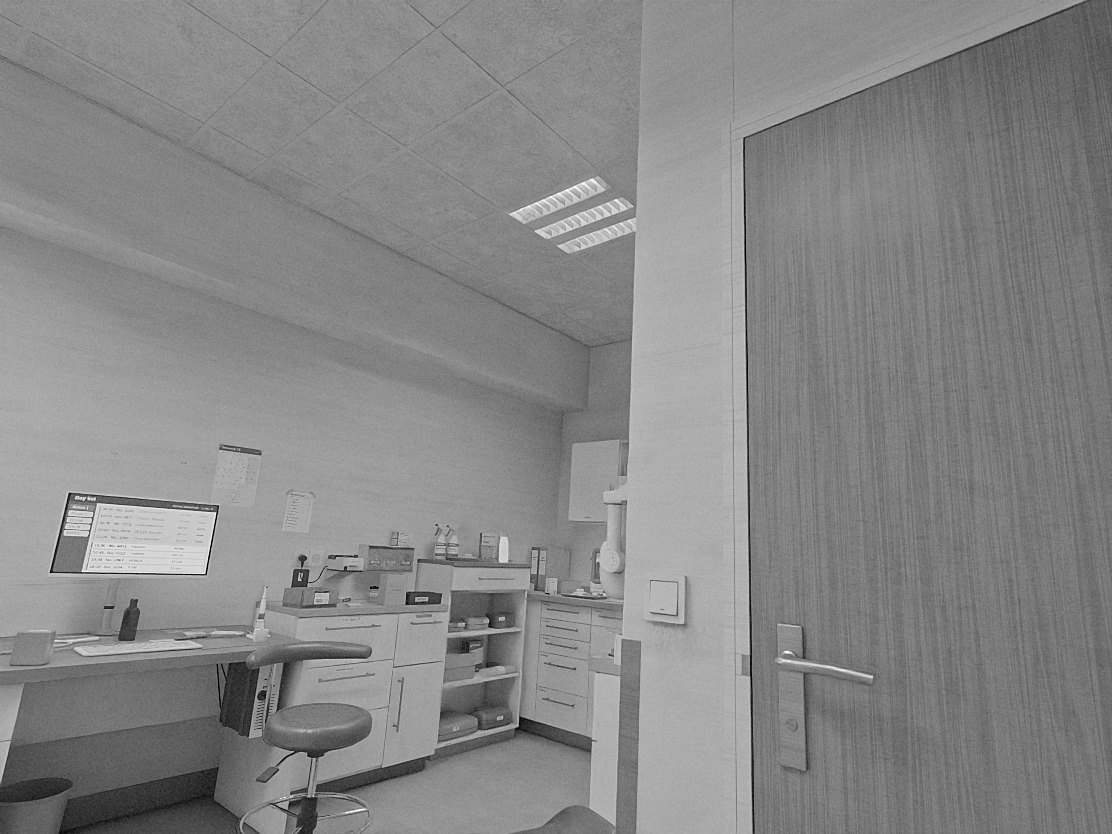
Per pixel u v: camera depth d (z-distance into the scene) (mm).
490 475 4406
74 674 1918
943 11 988
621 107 2351
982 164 894
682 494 1104
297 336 3363
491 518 4371
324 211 3223
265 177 2948
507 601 4180
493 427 4479
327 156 2758
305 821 2067
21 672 1823
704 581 1042
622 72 2181
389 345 3619
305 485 3313
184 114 2531
